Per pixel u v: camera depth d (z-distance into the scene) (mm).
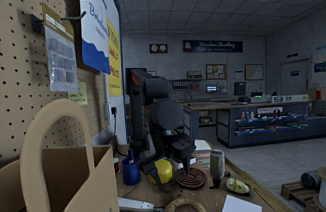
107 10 880
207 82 4673
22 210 197
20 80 241
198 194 427
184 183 468
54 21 263
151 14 3388
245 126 2580
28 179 78
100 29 511
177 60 4509
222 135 2895
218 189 444
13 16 227
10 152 214
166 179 495
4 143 206
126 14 3333
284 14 3431
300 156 2140
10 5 221
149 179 506
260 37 4696
